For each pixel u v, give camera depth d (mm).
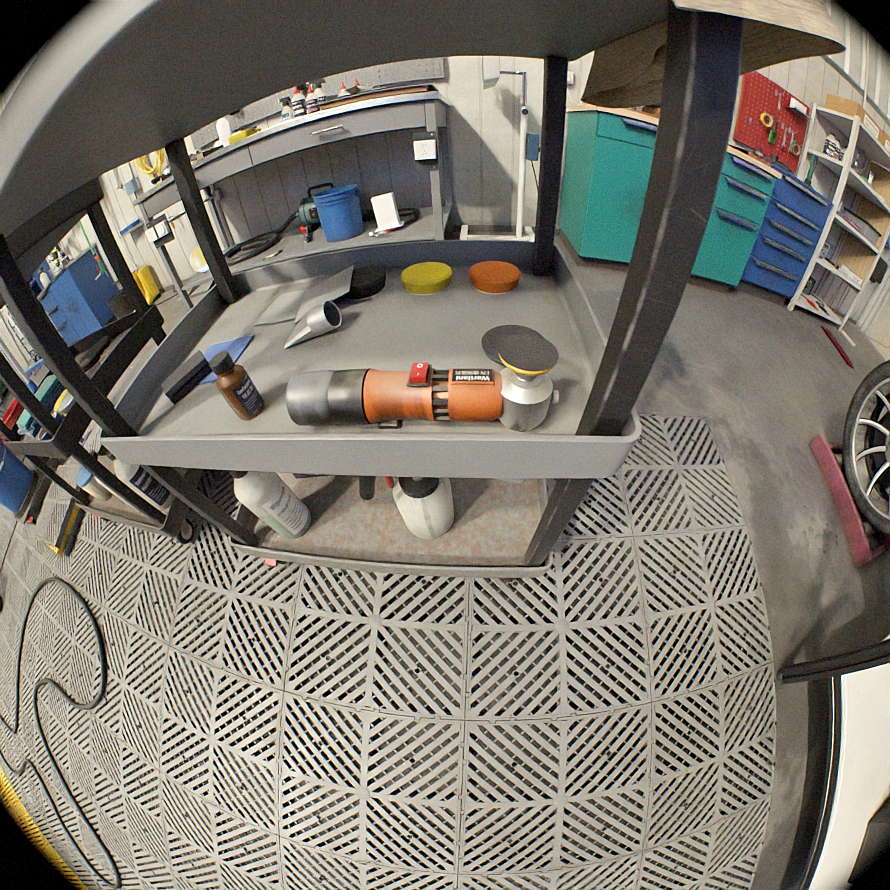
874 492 546
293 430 317
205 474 903
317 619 664
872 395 536
